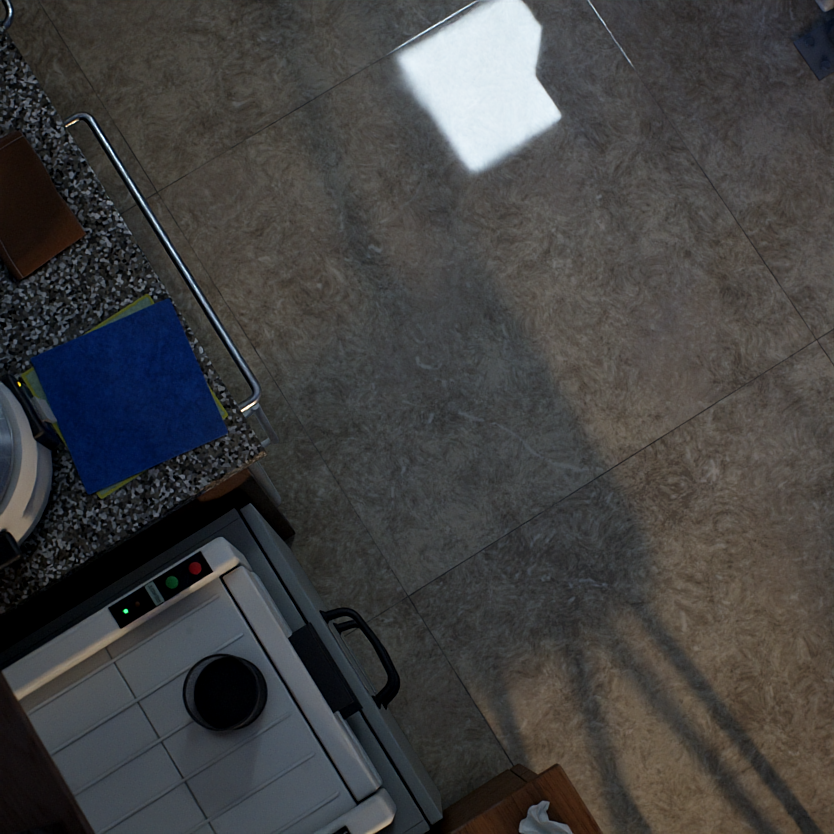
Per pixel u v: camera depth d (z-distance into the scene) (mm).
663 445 2781
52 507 1961
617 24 2895
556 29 2894
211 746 1893
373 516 2763
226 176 2853
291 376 2800
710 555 2753
